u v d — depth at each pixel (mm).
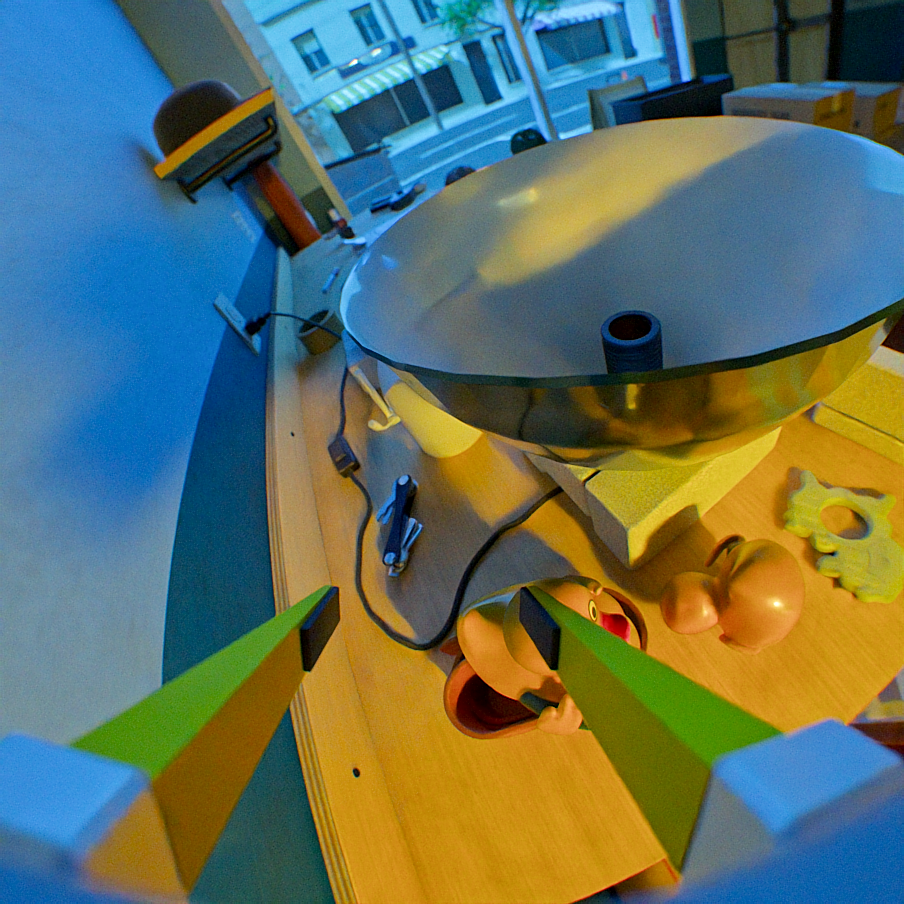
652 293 294
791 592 157
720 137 203
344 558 389
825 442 257
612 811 179
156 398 292
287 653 67
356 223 1394
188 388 352
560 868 166
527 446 157
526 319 314
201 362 405
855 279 140
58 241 228
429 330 263
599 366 306
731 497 271
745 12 1617
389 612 331
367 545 388
